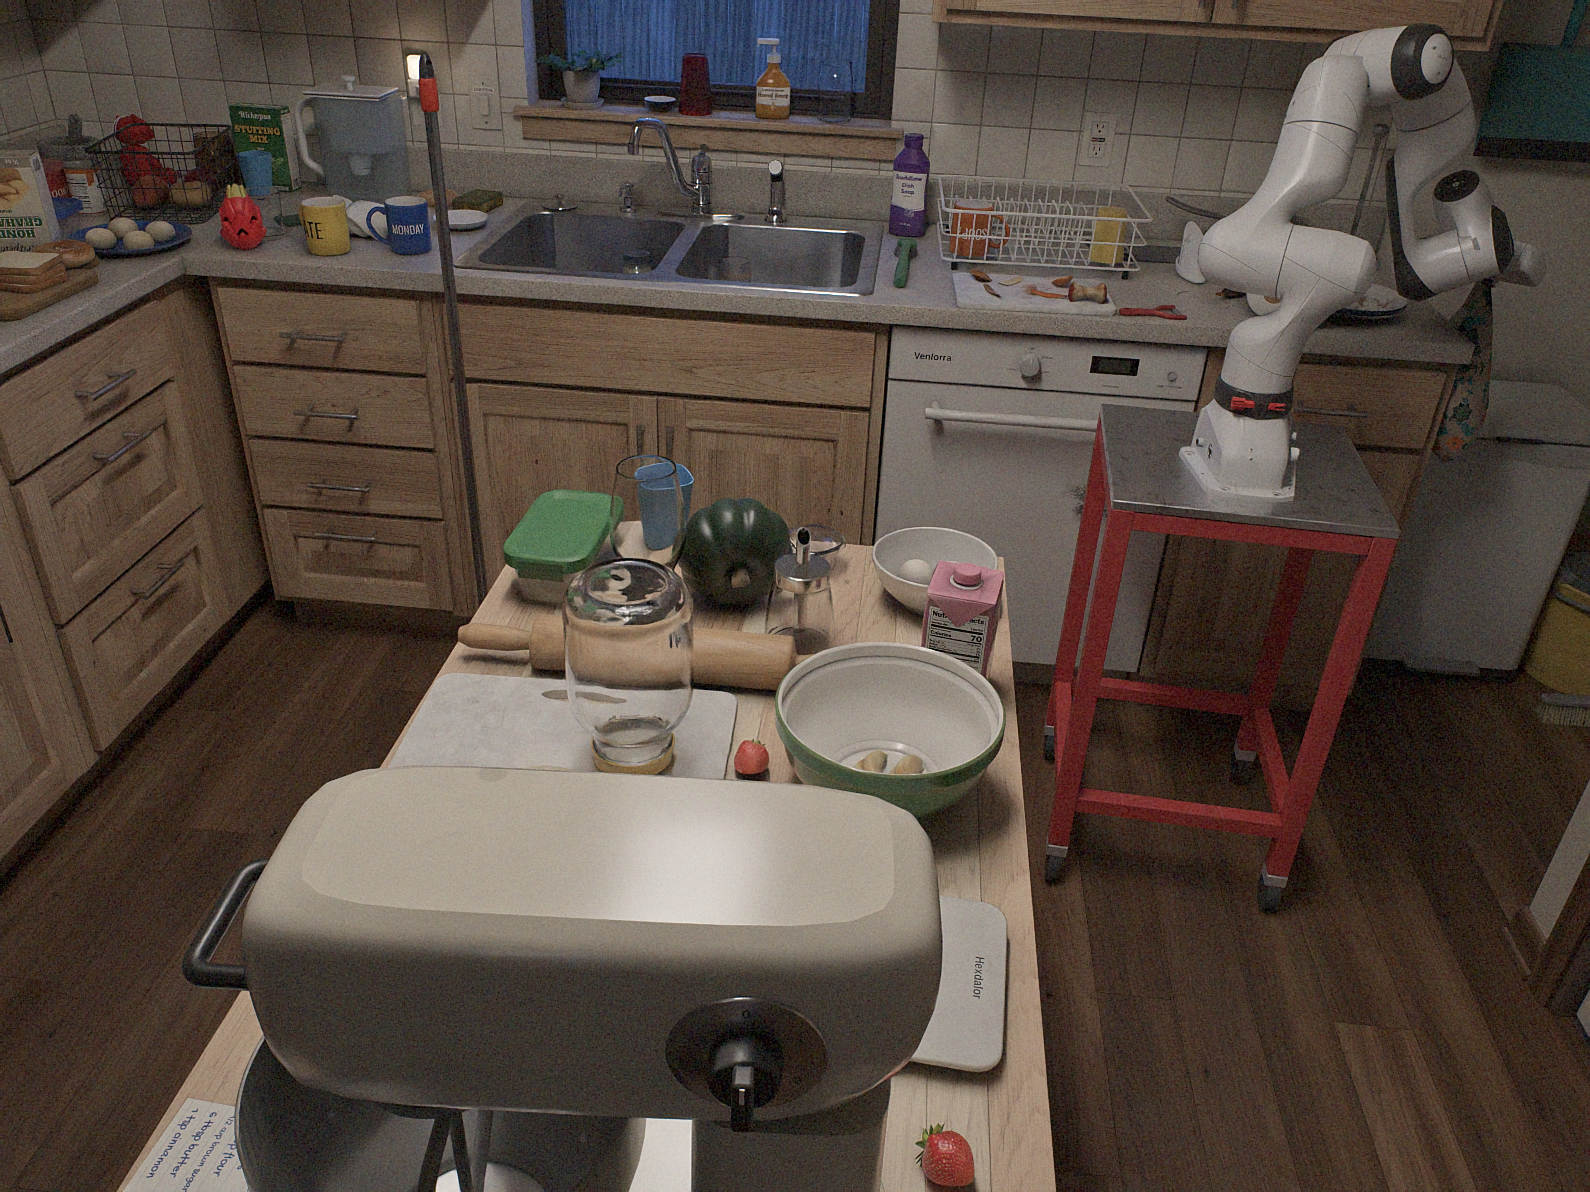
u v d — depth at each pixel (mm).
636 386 2489
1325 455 2096
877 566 1357
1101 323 2313
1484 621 2887
